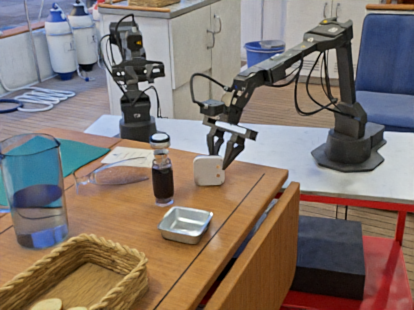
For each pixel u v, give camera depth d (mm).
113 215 1167
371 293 1691
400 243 1949
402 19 2633
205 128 1885
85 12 4707
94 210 1189
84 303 896
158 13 2607
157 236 1086
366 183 1479
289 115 3764
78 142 1540
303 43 1358
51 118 3825
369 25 2696
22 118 3837
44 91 4378
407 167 1563
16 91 4419
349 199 1438
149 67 1438
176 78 2749
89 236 973
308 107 3903
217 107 1172
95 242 976
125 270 958
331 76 4266
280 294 1341
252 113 3822
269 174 1328
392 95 2658
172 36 2642
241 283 1032
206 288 955
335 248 1741
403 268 1804
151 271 982
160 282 952
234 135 1225
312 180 1503
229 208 1180
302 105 3947
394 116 2395
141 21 2680
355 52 4110
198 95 3063
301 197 1469
